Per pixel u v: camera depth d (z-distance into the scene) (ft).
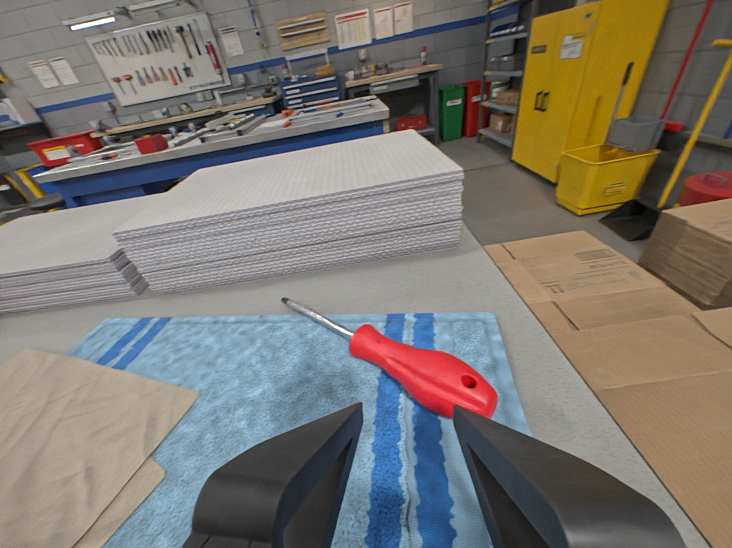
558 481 0.210
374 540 0.417
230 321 0.866
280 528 0.205
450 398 0.477
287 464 0.242
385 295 0.866
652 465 1.135
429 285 0.870
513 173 9.177
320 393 0.623
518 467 0.233
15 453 0.602
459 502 0.436
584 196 6.214
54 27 12.045
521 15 10.110
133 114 13.966
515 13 10.574
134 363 0.789
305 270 1.035
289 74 12.793
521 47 10.378
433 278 0.894
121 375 0.752
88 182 5.811
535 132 8.156
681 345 1.512
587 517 0.177
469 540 0.401
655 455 1.159
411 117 13.173
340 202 0.894
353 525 0.435
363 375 0.641
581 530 0.173
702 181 4.214
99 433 0.623
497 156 10.733
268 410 0.610
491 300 0.779
